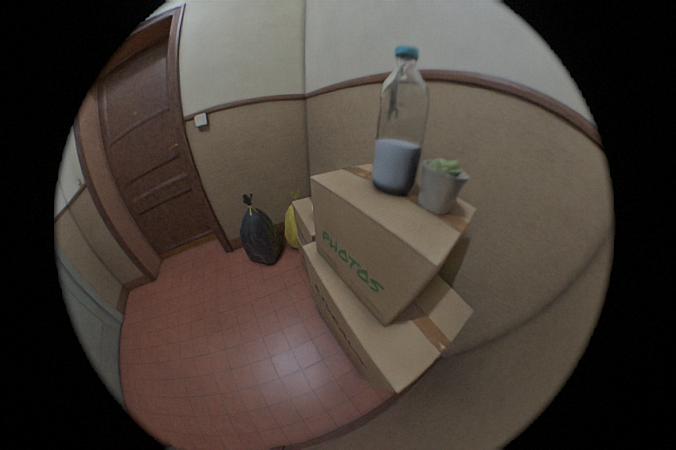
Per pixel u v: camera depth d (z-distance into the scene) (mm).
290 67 729
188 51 286
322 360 682
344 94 607
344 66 513
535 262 183
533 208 178
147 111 440
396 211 260
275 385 538
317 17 408
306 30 543
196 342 624
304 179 1344
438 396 258
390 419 282
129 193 626
